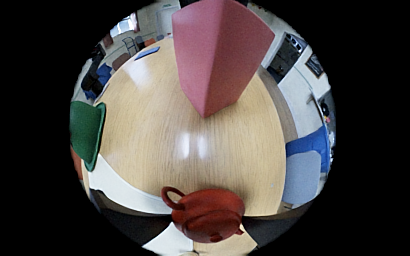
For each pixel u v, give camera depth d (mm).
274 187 77
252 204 69
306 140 413
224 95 82
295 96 988
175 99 122
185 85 98
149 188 72
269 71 1955
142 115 108
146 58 204
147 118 107
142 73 154
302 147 452
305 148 391
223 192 56
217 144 102
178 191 65
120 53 665
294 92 992
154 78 143
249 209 65
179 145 98
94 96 367
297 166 204
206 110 92
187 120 111
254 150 102
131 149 87
